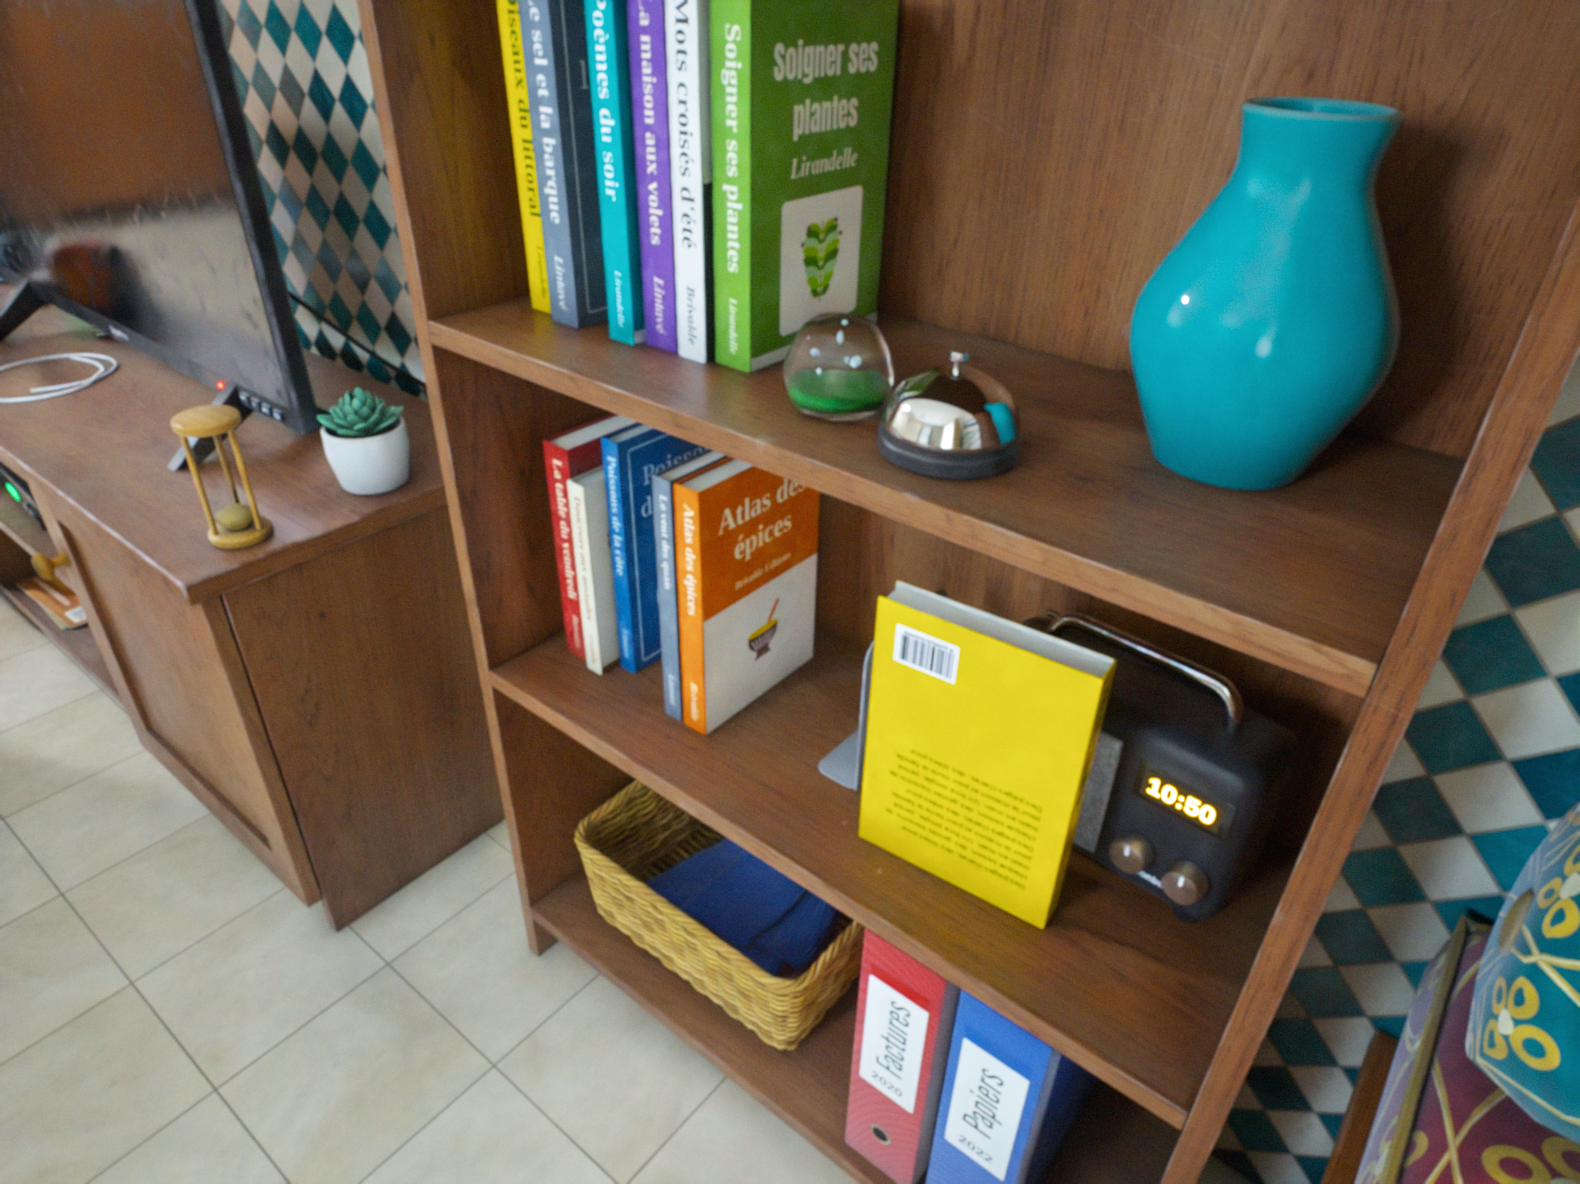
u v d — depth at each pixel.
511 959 1.183
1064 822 0.660
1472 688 0.670
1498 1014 0.525
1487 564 0.634
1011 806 0.681
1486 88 0.529
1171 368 0.526
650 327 0.731
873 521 0.928
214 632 0.953
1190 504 0.544
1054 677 0.614
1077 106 0.663
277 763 1.064
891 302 0.817
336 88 1.206
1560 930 0.497
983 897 0.736
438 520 1.108
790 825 0.796
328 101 1.227
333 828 1.146
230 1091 1.038
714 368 0.702
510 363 0.727
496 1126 1.015
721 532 0.796
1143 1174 0.906
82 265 1.251
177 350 1.169
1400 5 0.537
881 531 0.927
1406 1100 0.603
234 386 1.104
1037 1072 0.701
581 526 0.871
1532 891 0.572
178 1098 1.030
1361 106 0.506
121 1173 0.967
